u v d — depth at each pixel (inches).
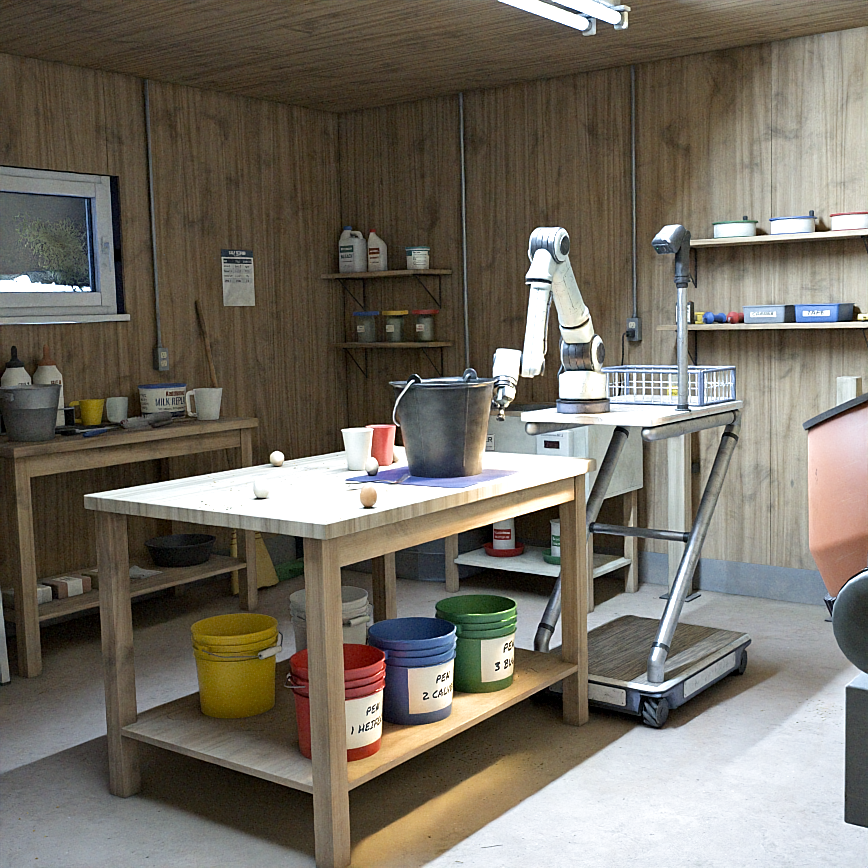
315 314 246.91
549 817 117.70
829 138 188.44
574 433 192.91
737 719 144.01
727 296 201.46
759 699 151.06
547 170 220.41
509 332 229.16
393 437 139.56
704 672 149.02
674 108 203.90
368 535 109.19
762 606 197.29
